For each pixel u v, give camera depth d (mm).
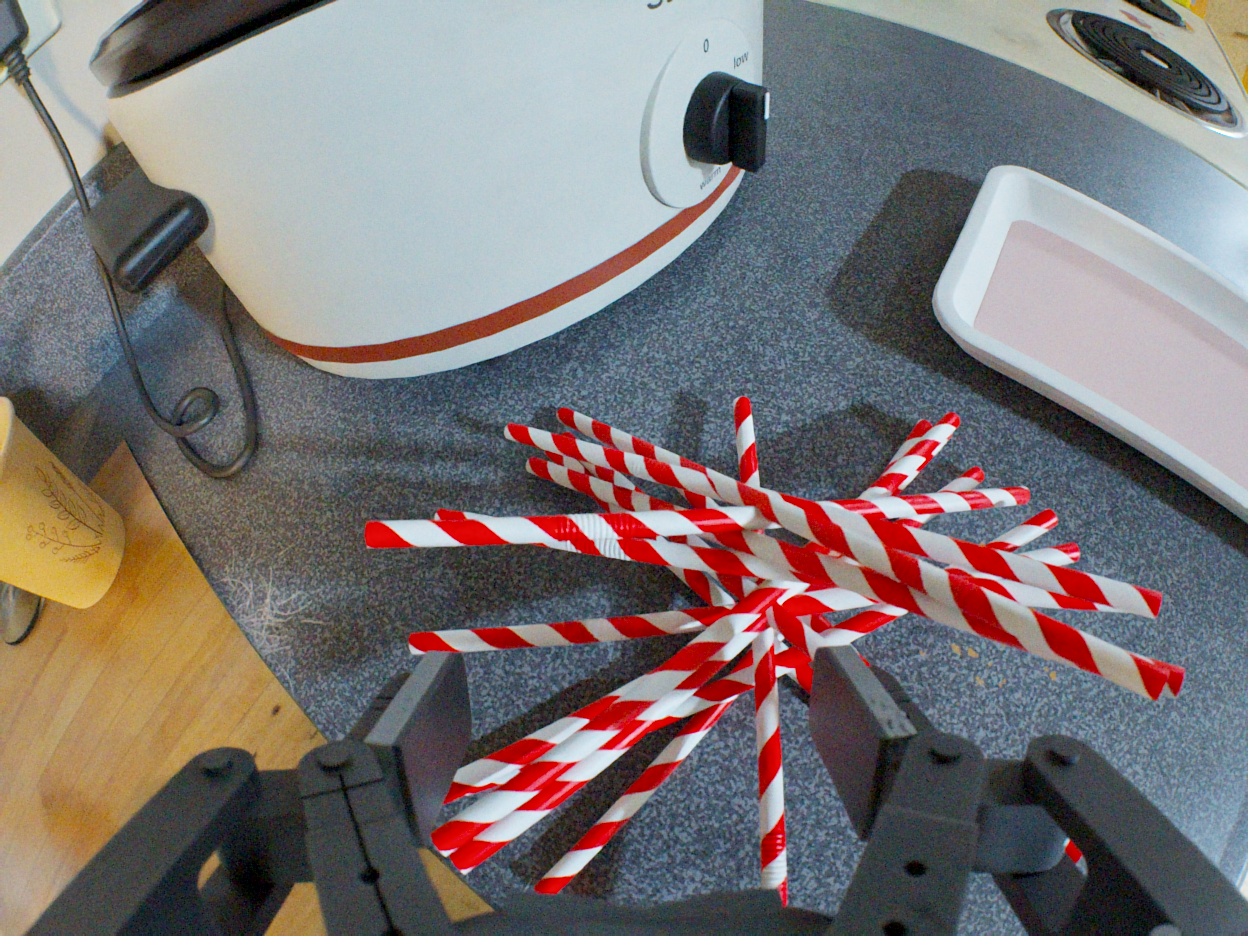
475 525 131
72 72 187
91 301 256
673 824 151
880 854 52
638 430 217
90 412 268
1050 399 204
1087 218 233
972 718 154
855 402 213
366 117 130
